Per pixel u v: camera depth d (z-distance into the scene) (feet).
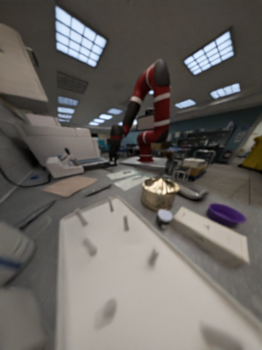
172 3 2.819
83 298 0.330
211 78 6.192
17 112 3.120
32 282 0.377
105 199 0.926
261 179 6.620
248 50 4.319
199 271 0.374
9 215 0.736
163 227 0.576
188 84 6.798
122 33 3.570
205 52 4.358
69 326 0.279
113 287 0.354
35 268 0.419
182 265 0.414
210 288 0.346
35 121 2.715
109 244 0.505
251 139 14.554
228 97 8.376
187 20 3.219
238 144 10.233
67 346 0.250
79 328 0.276
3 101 2.346
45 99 2.549
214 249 0.442
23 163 1.758
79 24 3.267
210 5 2.873
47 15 2.687
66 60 4.687
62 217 0.708
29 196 1.001
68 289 0.350
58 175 1.452
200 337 0.261
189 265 0.407
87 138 2.479
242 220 0.564
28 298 0.314
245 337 0.260
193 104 10.332
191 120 12.749
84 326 0.279
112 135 1.823
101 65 5.021
